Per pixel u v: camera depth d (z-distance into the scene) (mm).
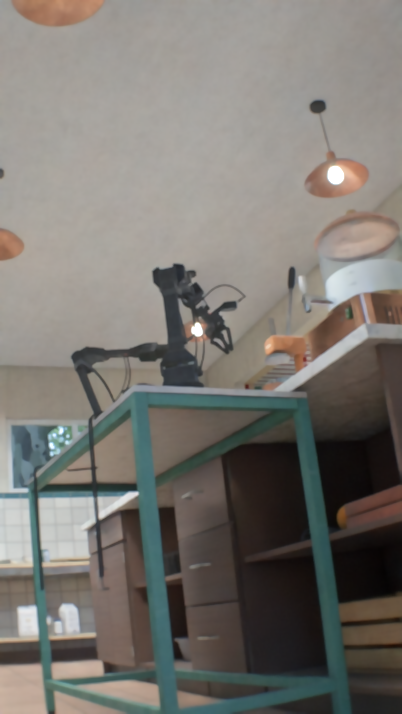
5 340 5887
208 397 1669
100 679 2294
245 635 2101
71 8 2191
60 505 6107
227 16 2844
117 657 3450
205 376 7117
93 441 1747
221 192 4163
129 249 4689
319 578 1628
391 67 3223
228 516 2240
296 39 3010
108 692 2866
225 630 2215
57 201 4055
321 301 2036
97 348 2527
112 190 4019
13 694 2909
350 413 2126
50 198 4017
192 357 1926
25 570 5094
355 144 3818
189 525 2554
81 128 3461
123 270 4958
